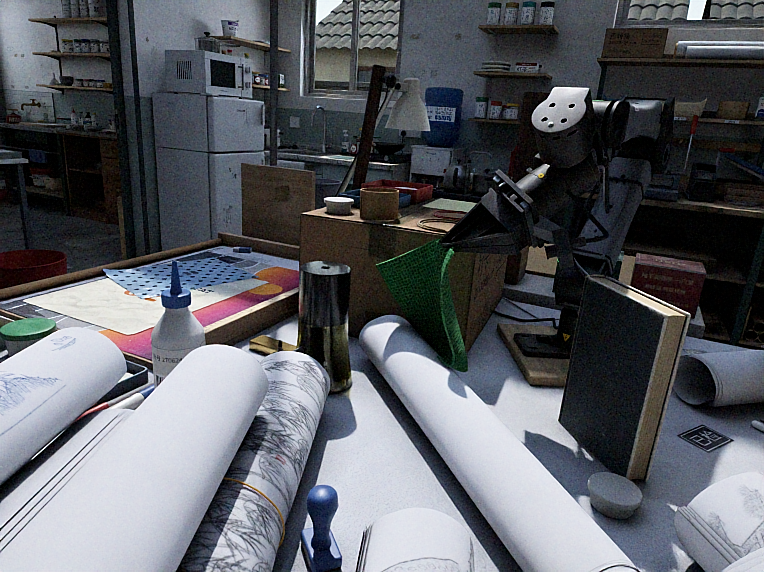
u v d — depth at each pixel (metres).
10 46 5.847
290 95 4.448
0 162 2.267
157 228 3.716
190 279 1.089
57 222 4.893
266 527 0.394
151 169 3.576
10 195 5.567
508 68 3.517
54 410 0.404
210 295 1.009
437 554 0.369
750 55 2.846
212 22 3.807
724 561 0.403
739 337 2.813
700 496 0.443
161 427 0.356
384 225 0.833
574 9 3.384
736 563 0.316
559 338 0.861
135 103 3.358
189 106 3.313
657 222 3.473
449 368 0.663
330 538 0.448
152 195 3.624
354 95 4.254
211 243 1.357
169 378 0.433
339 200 0.888
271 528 0.399
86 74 5.438
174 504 0.310
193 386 0.411
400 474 0.560
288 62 4.380
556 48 3.484
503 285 1.184
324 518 0.424
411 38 3.886
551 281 1.242
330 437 0.616
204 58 3.210
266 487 0.422
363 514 0.500
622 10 3.335
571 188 0.643
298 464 0.480
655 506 0.539
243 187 1.424
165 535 0.293
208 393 0.408
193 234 3.565
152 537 0.285
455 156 3.687
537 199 0.640
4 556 0.256
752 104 3.104
